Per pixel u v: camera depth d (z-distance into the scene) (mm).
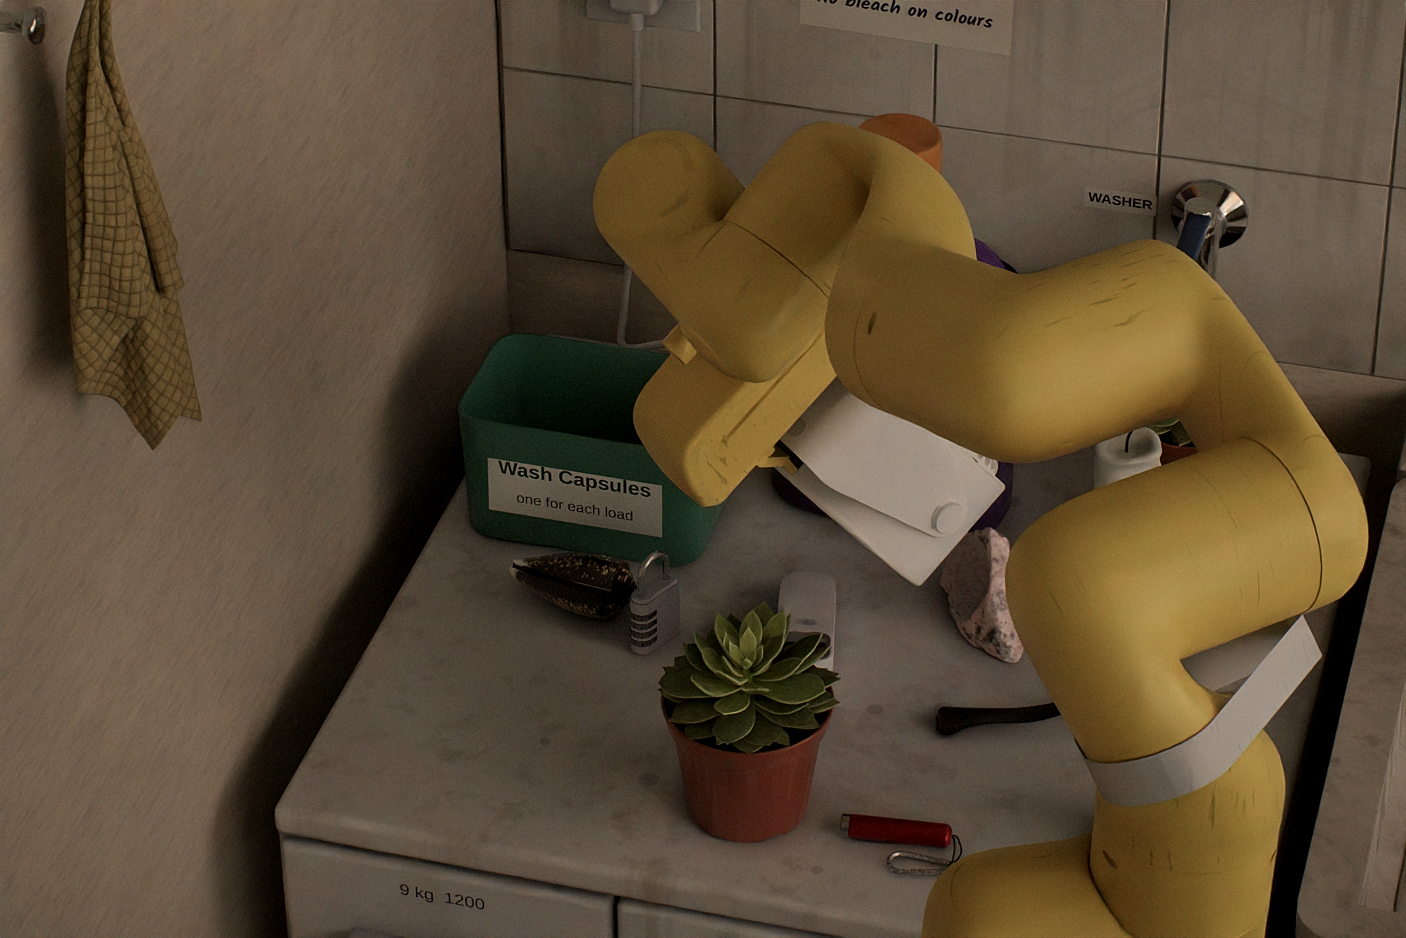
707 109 2783
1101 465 2538
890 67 2723
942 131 2739
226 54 2294
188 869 2425
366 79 2544
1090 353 1796
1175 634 1738
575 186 2849
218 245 2325
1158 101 2678
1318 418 2782
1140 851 1771
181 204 2258
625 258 2090
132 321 2066
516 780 2439
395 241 2648
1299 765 2451
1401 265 2690
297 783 2439
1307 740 2483
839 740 2469
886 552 2303
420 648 2552
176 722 2369
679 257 2047
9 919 2158
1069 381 1793
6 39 1992
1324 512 1764
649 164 2084
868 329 1877
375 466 2674
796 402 2228
